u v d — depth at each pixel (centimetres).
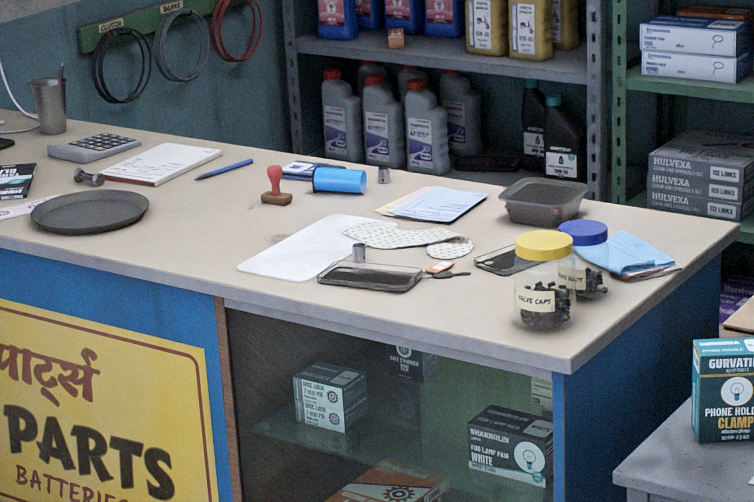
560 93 428.4
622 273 229.3
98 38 372.8
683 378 246.1
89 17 371.5
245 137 428.2
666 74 373.8
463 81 431.2
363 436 280.8
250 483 254.3
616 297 223.9
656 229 249.0
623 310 219.5
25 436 279.3
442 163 420.7
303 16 441.3
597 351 212.0
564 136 397.2
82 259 252.5
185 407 253.3
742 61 366.7
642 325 229.0
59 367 267.8
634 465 208.8
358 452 280.3
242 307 238.9
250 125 429.2
